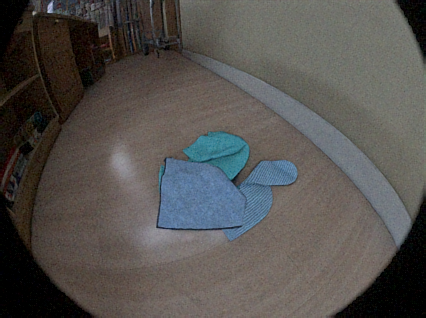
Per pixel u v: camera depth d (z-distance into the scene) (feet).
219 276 0.482
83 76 3.440
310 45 0.964
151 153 1.270
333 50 0.762
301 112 1.341
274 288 0.356
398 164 0.311
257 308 0.253
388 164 0.426
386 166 0.447
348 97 0.787
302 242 0.572
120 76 3.845
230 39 2.137
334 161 1.029
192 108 1.877
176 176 0.983
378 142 0.545
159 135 1.472
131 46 9.648
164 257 0.569
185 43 4.550
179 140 1.406
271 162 1.116
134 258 0.520
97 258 0.415
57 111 1.616
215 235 0.710
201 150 1.267
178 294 0.363
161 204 0.862
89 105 2.325
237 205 0.814
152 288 0.367
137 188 0.967
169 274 0.476
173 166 1.092
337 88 0.873
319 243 0.519
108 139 1.431
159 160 1.205
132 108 1.989
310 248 0.516
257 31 1.523
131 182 1.005
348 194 0.732
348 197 0.711
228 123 1.597
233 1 1.602
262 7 1.233
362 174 0.694
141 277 0.416
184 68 3.552
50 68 1.187
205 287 0.419
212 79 2.733
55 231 0.380
